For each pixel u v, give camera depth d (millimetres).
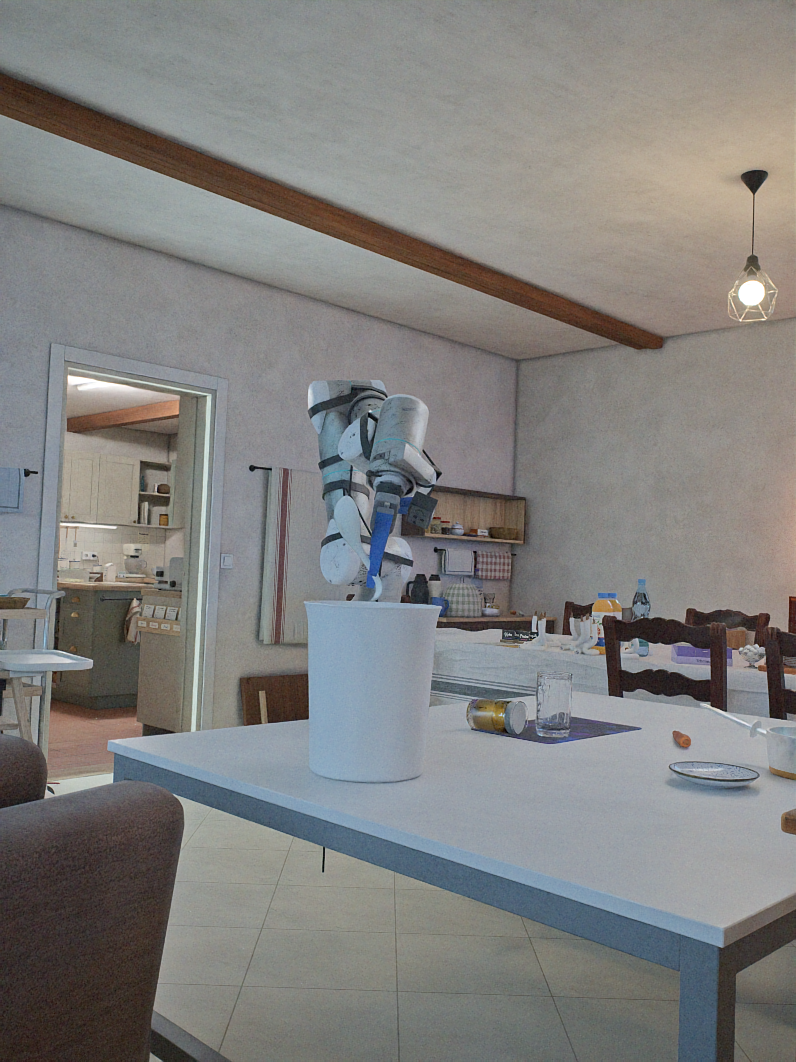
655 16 2799
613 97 3279
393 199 4254
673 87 3197
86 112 3495
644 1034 2296
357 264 5178
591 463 6820
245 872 3392
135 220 4641
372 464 1852
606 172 3885
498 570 7038
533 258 4969
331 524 2249
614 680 3460
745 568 5990
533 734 2185
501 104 3358
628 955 2776
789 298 5486
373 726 1623
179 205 4424
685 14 2784
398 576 2277
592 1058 2172
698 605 6194
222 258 5166
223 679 5393
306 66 3154
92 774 4832
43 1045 1161
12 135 3757
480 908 3119
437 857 1302
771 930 1109
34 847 1111
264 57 3109
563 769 1809
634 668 3549
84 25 2963
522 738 2126
